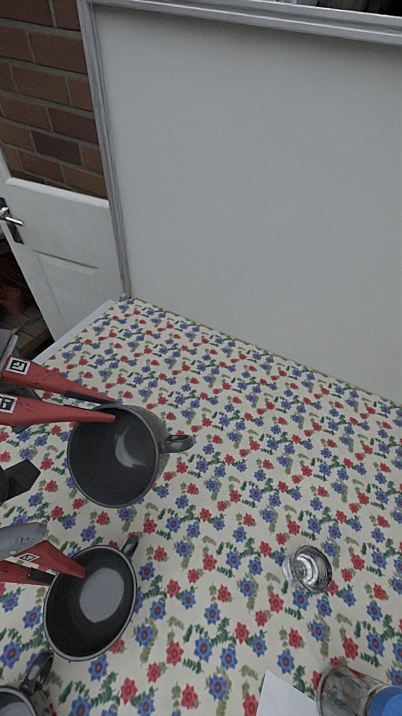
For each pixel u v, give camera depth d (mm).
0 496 253
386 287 528
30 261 1108
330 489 544
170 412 618
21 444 539
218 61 417
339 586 446
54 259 1074
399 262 491
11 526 288
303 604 427
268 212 530
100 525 466
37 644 371
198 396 653
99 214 866
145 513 484
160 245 693
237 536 476
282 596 430
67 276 1114
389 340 598
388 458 600
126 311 821
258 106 432
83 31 450
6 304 1552
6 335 286
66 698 344
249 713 352
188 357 729
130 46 452
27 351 1525
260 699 360
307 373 736
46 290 1209
